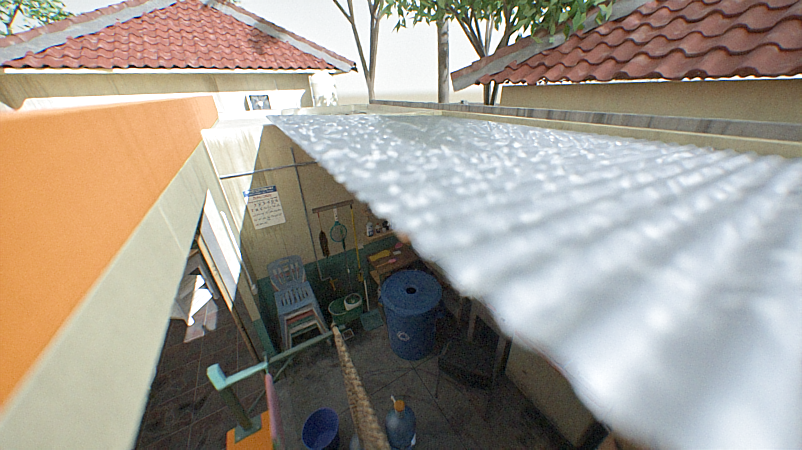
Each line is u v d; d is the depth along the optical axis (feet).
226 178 7.756
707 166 2.985
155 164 3.272
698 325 0.824
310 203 9.419
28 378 1.143
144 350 1.987
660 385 0.635
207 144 7.207
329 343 10.268
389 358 9.962
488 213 1.489
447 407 8.385
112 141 2.416
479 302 9.067
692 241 1.268
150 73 16.731
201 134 7.019
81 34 15.509
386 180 2.117
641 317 0.809
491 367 7.940
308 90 22.290
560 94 9.063
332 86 20.507
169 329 11.439
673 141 5.106
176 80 17.858
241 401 8.700
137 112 3.187
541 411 7.885
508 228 1.420
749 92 5.685
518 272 1.001
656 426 0.537
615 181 2.231
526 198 1.873
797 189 2.364
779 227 1.508
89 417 1.372
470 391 8.807
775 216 1.730
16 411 1.058
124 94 16.857
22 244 1.289
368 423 3.631
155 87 17.462
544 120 7.220
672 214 1.605
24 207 1.357
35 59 13.786
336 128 5.138
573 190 1.950
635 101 7.384
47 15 20.852
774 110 5.471
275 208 8.811
